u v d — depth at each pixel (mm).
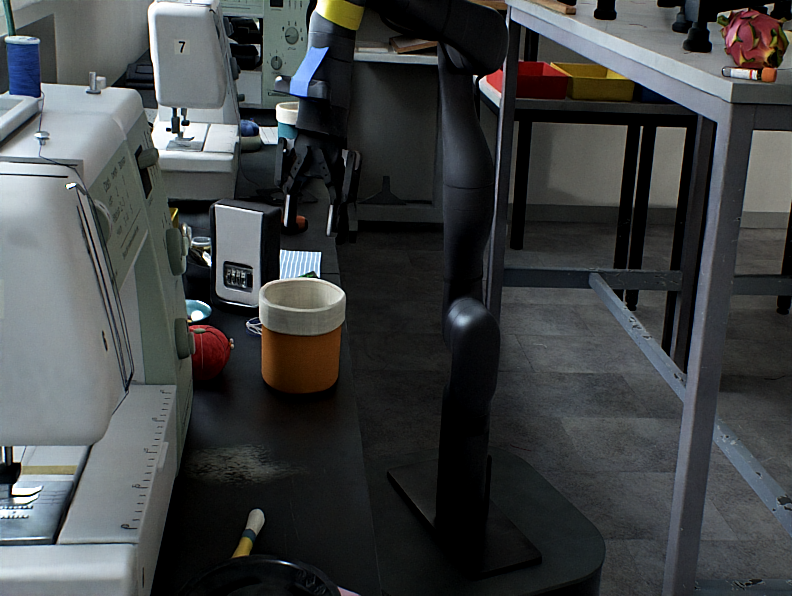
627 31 2084
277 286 1161
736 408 3153
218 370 1138
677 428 2999
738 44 1523
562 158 4937
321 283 1170
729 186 1499
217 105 1698
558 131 4901
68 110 834
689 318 3244
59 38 2380
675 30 2116
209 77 1683
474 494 1793
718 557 2398
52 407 623
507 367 3328
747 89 1458
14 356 613
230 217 1296
